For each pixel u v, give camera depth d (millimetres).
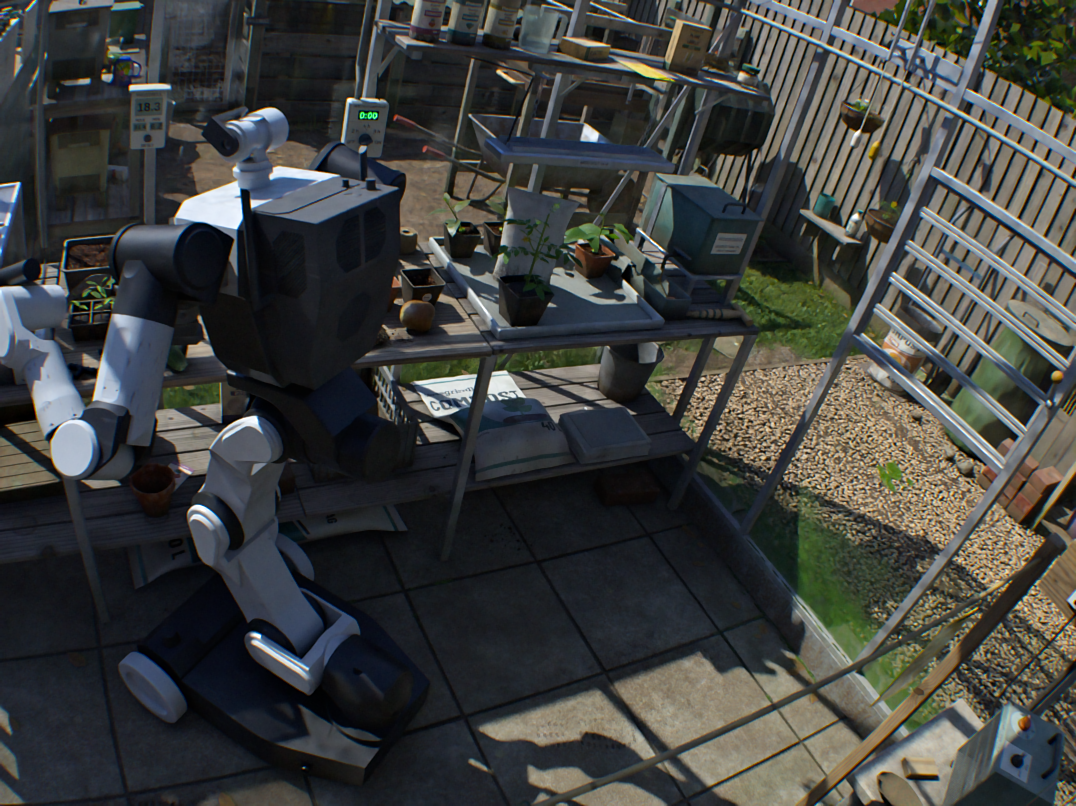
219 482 1444
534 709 2022
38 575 1896
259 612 1631
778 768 2023
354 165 1256
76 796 1449
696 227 2235
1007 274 1652
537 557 2481
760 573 2513
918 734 1663
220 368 1594
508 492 2691
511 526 2564
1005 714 1455
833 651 2256
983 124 1593
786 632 2429
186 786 1584
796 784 1988
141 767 1577
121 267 928
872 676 2149
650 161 2040
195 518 1461
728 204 2193
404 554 2350
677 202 2292
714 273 2322
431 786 1770
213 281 948
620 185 2519
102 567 1995
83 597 1897
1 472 1800
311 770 1641
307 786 1688
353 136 1923
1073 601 1503
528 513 2632
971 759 1587
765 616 2496
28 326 944
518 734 1949
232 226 999
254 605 1625
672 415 2837
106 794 1484
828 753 2094
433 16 1622
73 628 1810
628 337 2115
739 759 2025
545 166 2345
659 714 2099
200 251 917
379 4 1790
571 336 2045
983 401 1758
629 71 1915
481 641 2165
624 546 2614
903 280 1927
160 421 2140
